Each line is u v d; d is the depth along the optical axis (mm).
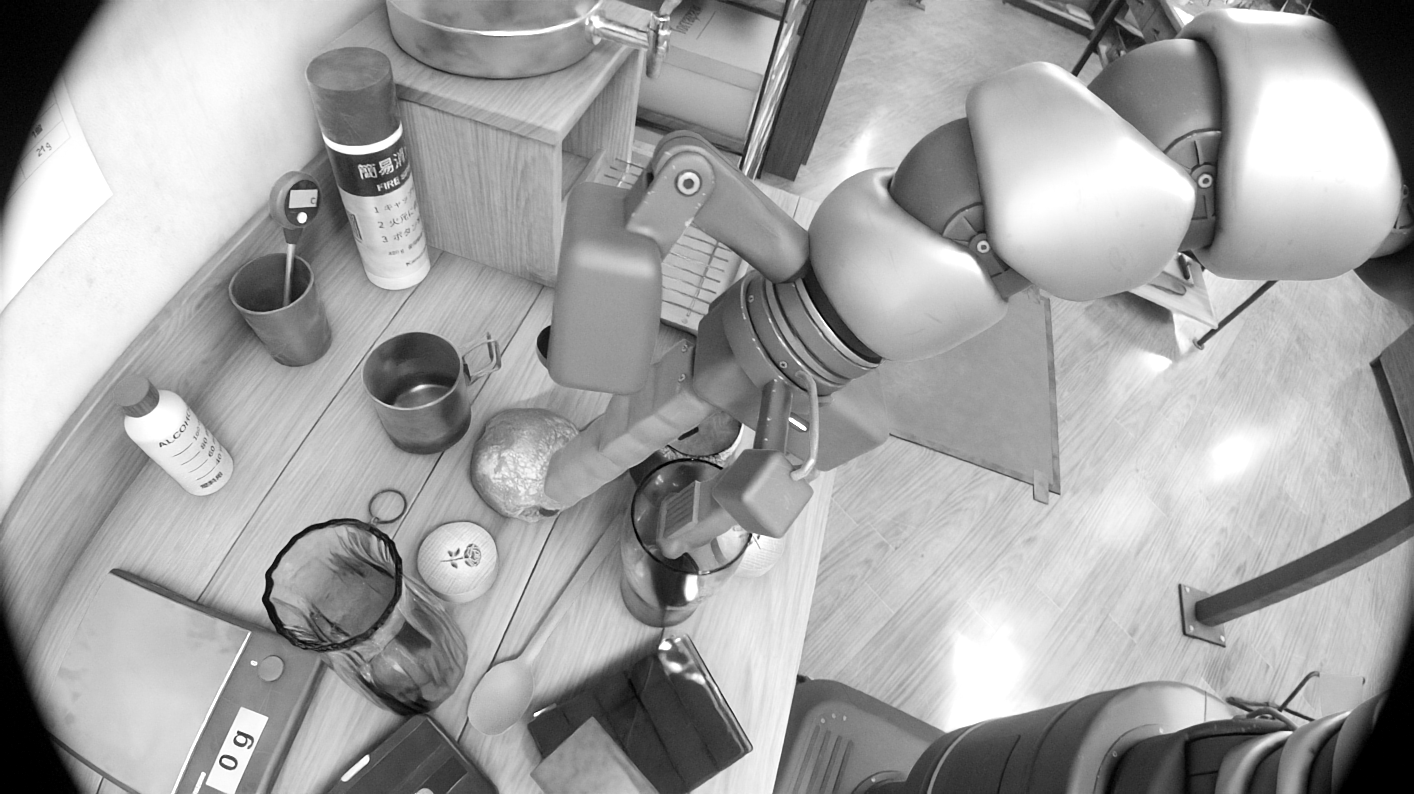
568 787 387
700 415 307
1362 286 2915
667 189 218
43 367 379
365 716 438
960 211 205
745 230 236
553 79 550
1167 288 2178
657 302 226
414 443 534
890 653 1411
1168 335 2236
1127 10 3906
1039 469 1769
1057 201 185
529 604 506
